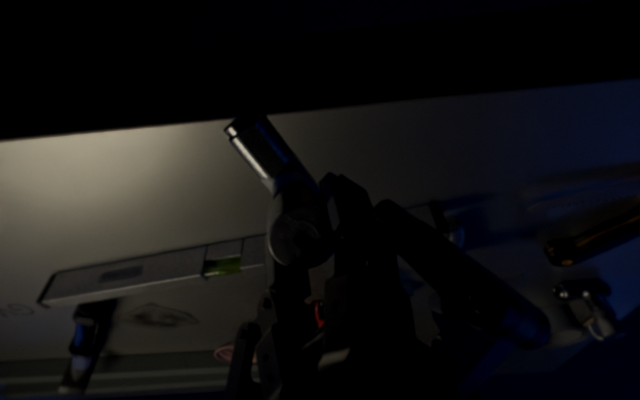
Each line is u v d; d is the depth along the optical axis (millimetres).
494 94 331
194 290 595
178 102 381
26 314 642
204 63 442
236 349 158
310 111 340
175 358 796
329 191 157
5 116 397
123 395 1065
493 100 336
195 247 502
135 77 434
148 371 781
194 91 395
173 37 738
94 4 779
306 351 123
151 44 643
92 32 790
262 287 594
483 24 442
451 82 356
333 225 143
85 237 477
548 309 682
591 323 635
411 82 363
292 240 157
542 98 336
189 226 466
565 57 368
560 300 666
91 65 472
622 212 471
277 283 161
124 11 675
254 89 385
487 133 366
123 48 554
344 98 355
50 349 772
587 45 381
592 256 504
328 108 340
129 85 421
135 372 784
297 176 205
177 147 367
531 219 477
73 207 431
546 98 336
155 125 349
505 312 77
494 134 367
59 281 525
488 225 484
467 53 394
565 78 341
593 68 348
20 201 420
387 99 346
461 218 470
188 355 799
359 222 137
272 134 208
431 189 426
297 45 453
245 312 664
